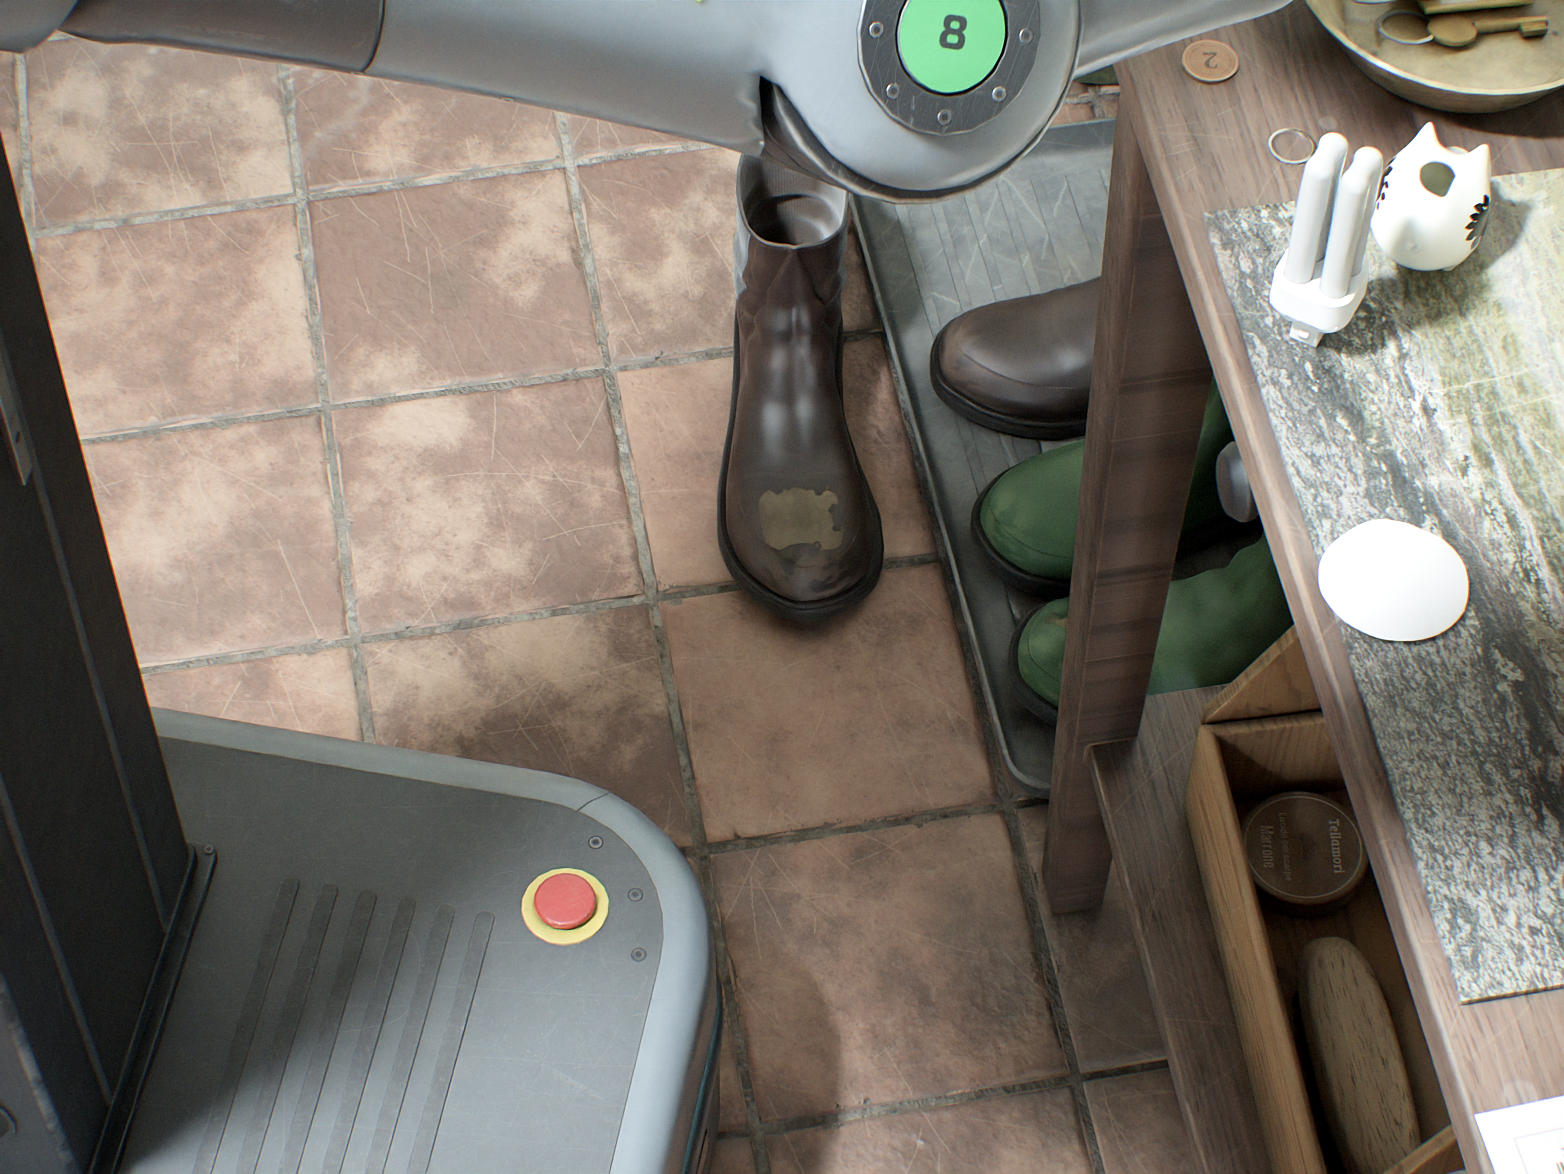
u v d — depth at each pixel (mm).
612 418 2354
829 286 2250
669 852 1863
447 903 1837
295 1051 1783
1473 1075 1171
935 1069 2062
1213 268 1384
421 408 2354
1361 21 1460
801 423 2259
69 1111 1674
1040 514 2237
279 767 1886
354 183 2477
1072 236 2448
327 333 2393
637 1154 1754
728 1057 2065
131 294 2412
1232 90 1443
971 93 862
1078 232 2450
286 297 2412
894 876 2141
